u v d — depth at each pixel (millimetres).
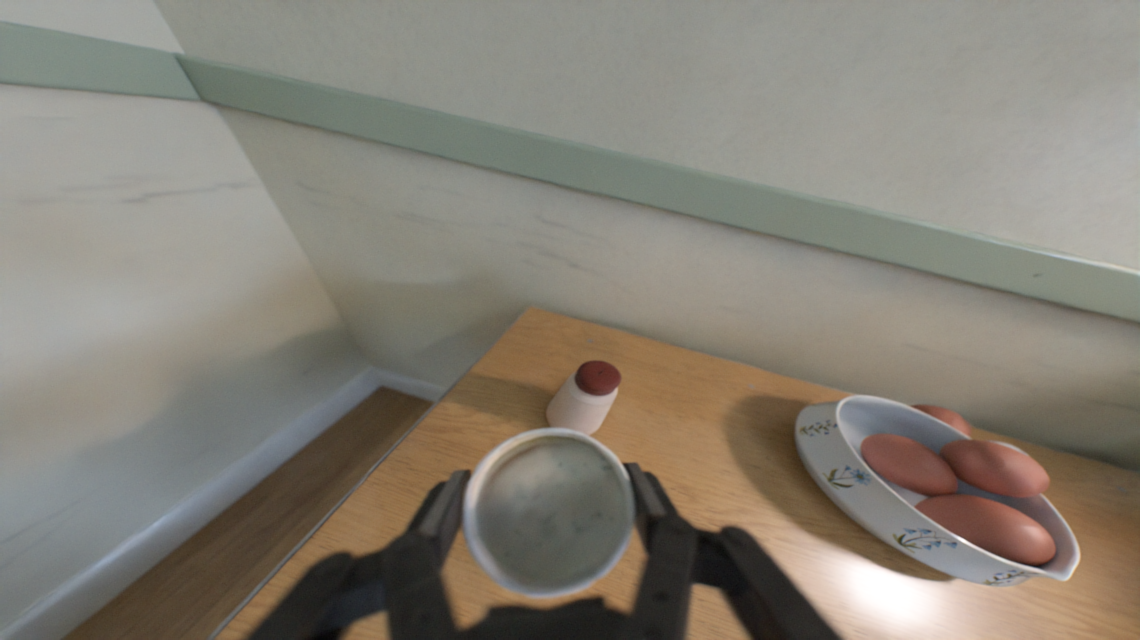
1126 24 180
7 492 368
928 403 444
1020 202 252
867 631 204
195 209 409
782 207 287
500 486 130
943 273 294
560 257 420
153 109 341
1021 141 227
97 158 322
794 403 389
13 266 306
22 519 390
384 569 82
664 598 72
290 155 410
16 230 299
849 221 281
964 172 247
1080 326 312
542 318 446
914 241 280
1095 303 279
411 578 79
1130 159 219
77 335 364
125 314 392
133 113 330
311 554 186
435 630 63
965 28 196
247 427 624
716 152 282
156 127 349
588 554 114
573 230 383
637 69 253
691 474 278
